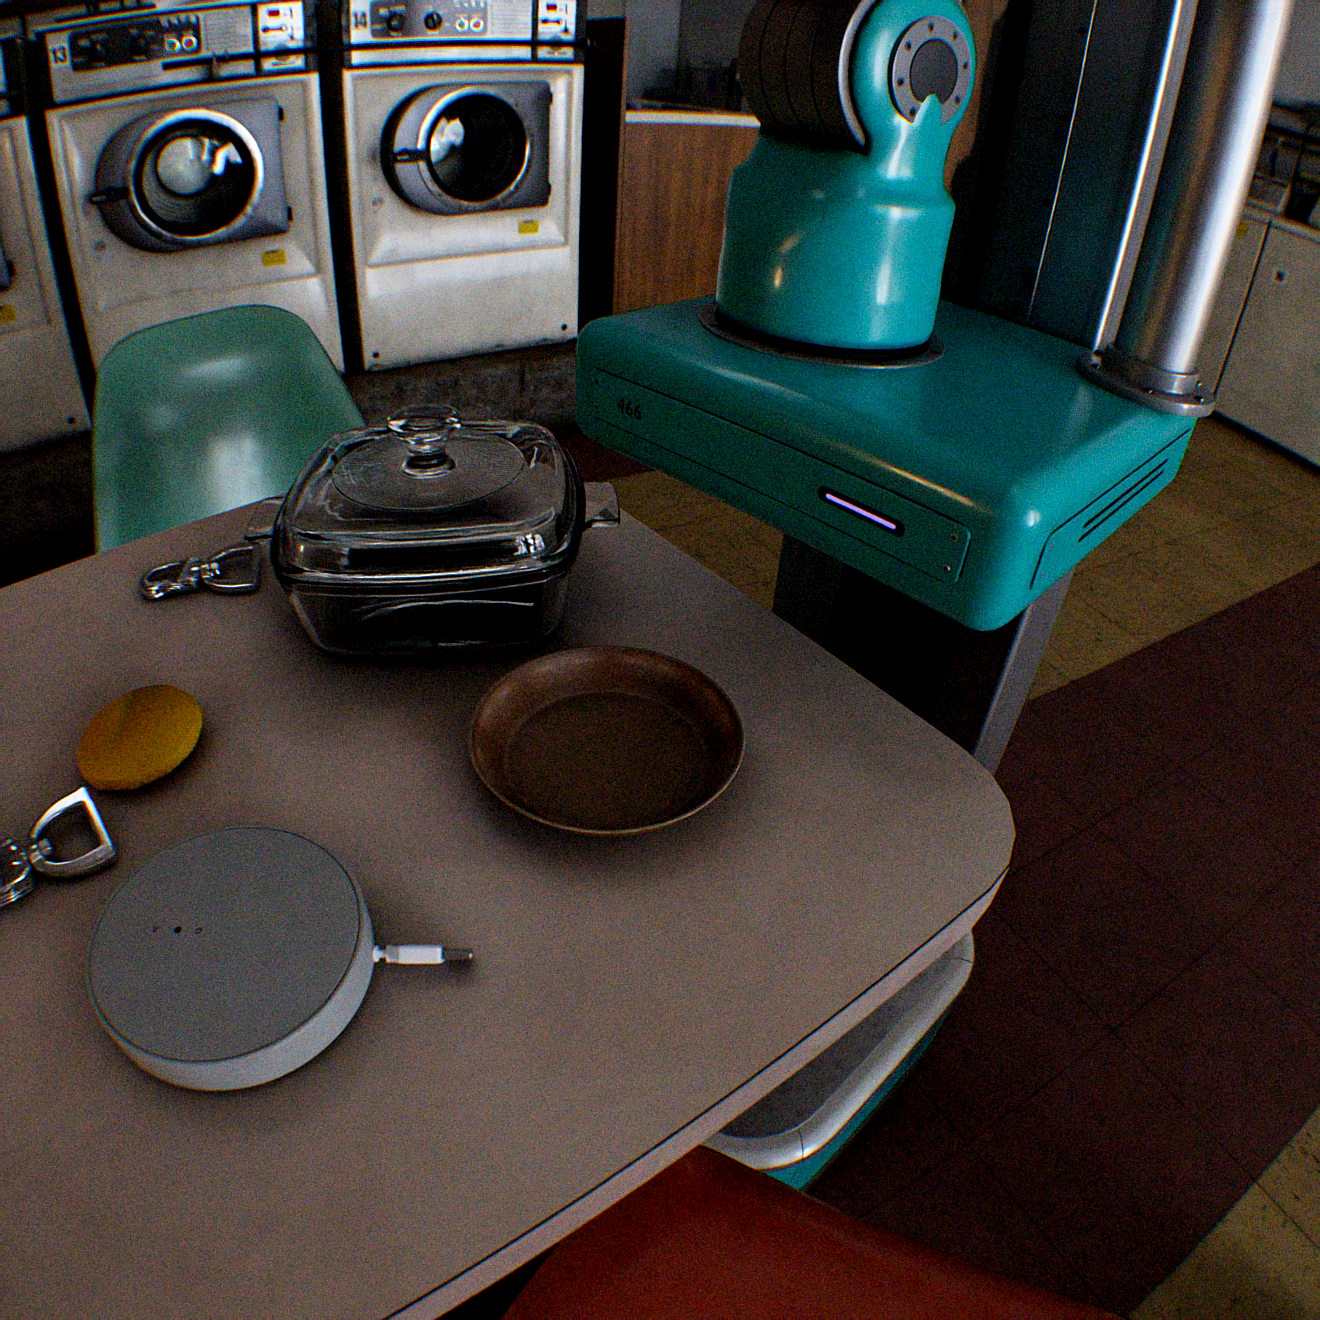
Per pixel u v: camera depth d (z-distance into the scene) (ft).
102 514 2.828
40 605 1.847
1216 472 9.470
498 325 7.924
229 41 5.181
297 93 5.735
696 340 1.508
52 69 4.595
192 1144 0.973
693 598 2.021
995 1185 3.220
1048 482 1.177
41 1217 0.853
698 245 8.558
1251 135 1.191
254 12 5.118
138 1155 0.947
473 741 1.496
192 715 1.509
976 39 1.607
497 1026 1.169
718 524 7.256
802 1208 1.823
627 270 8.346
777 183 1.381
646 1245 1.711
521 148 6.868
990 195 1.776
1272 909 4.401
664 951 1.289
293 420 3.242
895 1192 3.198
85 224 5.463
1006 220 1.789
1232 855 4.718
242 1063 0.993
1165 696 5.888
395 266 7.055
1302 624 6.893
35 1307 0.764
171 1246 0.865
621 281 8.391
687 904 1.360
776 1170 2.578
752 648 1.888
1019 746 5.362
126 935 1.101
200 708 1.550
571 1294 1.623
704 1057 1.157
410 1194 0.969
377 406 7.378
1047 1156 3.317
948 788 1.597
